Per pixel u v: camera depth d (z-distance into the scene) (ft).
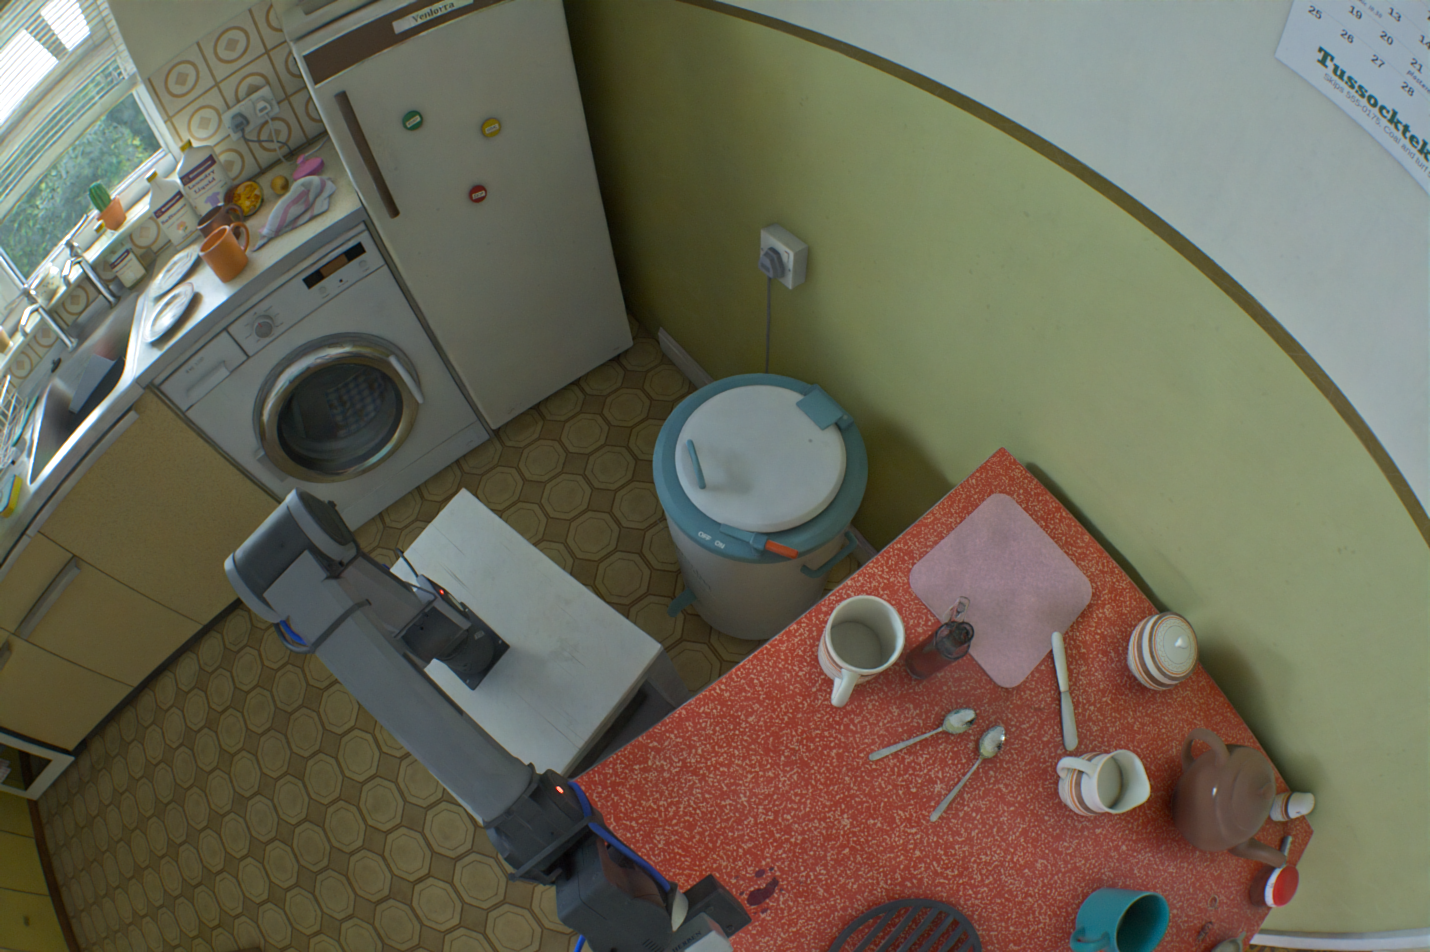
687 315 5.086
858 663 2.063
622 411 5.713
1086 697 1.935
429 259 3.593
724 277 4.100
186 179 2.826
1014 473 2.441
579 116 3.483
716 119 2.981
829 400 3.224
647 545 5.016
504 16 2.593
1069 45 1.219
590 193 4.058
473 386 4.733
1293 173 0.851
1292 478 1.303
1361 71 0.465
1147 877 1.522
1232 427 1.471
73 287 2.625
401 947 3.285
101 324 2.932
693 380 5.787
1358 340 0.890
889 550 2.298
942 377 2.775
